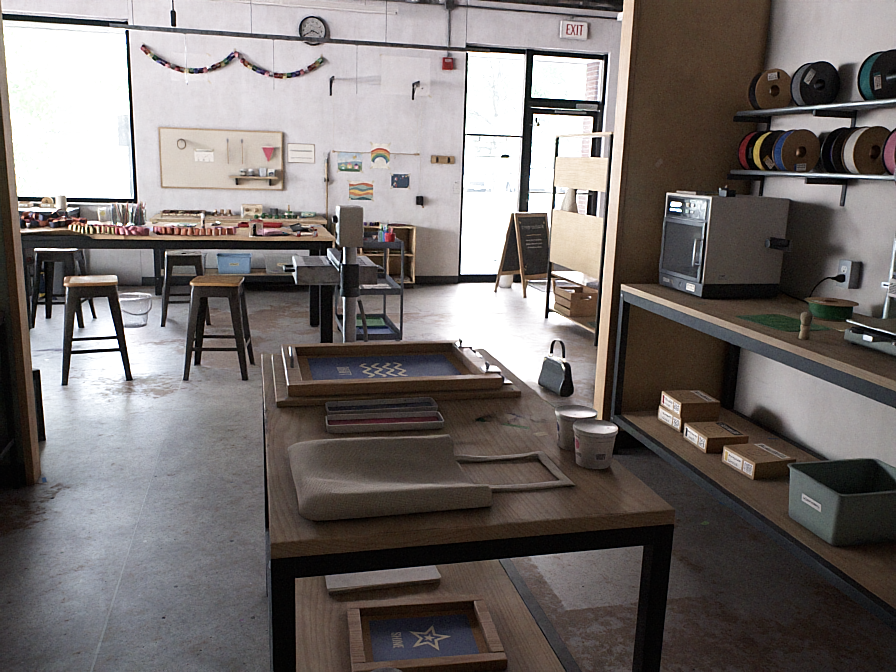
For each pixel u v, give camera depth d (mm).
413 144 9125
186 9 8259
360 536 1342
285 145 8790
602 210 9862
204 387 5049
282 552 1314
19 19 8012
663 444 3655
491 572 2387
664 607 1528
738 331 2999
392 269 9368
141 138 8424
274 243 5588
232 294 5154
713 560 3037
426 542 1374
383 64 8853
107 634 2450
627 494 1545
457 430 1879
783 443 3717
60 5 7978
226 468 3767
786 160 3496
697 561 3025
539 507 1474
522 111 9446
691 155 3938
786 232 3784
